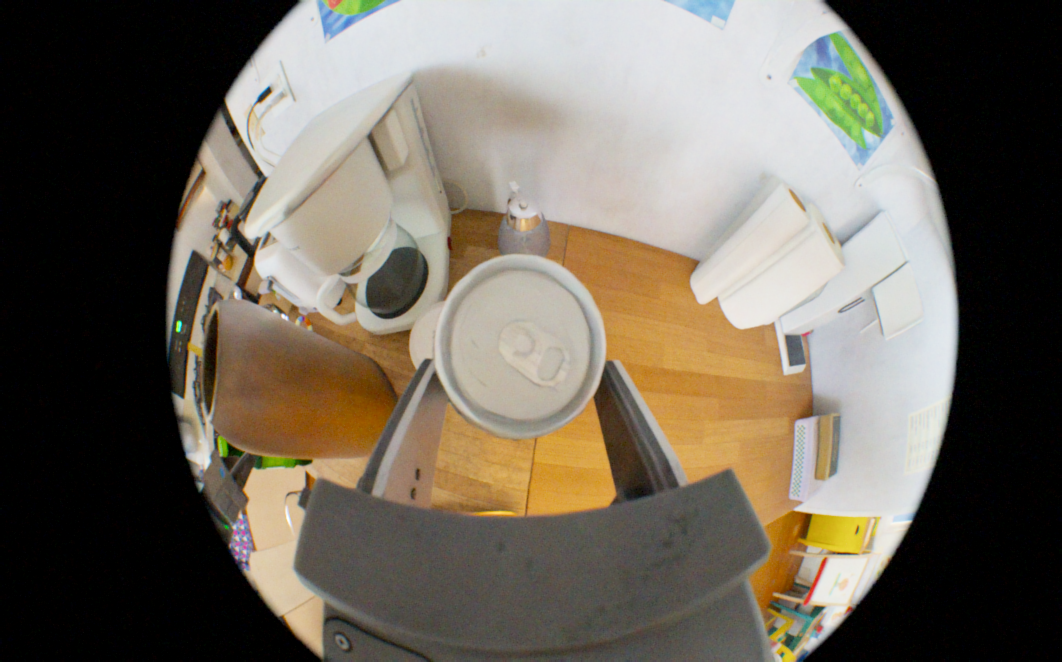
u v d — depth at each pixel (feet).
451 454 0.993
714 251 1.323
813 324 1.211
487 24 0.449
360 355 0.932
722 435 1.176
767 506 1.008
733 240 1.056
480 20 0.427
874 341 0.728
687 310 1.425
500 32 0.491
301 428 0.382
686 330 1.375
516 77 0.689
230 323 0.174
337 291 1.072
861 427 0.702
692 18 0.320
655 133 0.849
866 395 0.733
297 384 0.397
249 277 1.277
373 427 0.758
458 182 1.270
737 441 1.169
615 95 0.726
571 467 1.051
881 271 0.460
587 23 0.451
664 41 0.453
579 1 0.365
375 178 0.551
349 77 0.469
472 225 1.433
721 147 0.794
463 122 0.893
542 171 1.169
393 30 0.348
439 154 1.068
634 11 0.369
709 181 0.992
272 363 0.312
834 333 1.227
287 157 0.315
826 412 1.162
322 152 0.311
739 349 1.388
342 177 0.403
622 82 0.664
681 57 0.491
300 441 0.377
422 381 0.236
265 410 0.248
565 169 1.140
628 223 1.432
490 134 0.966
